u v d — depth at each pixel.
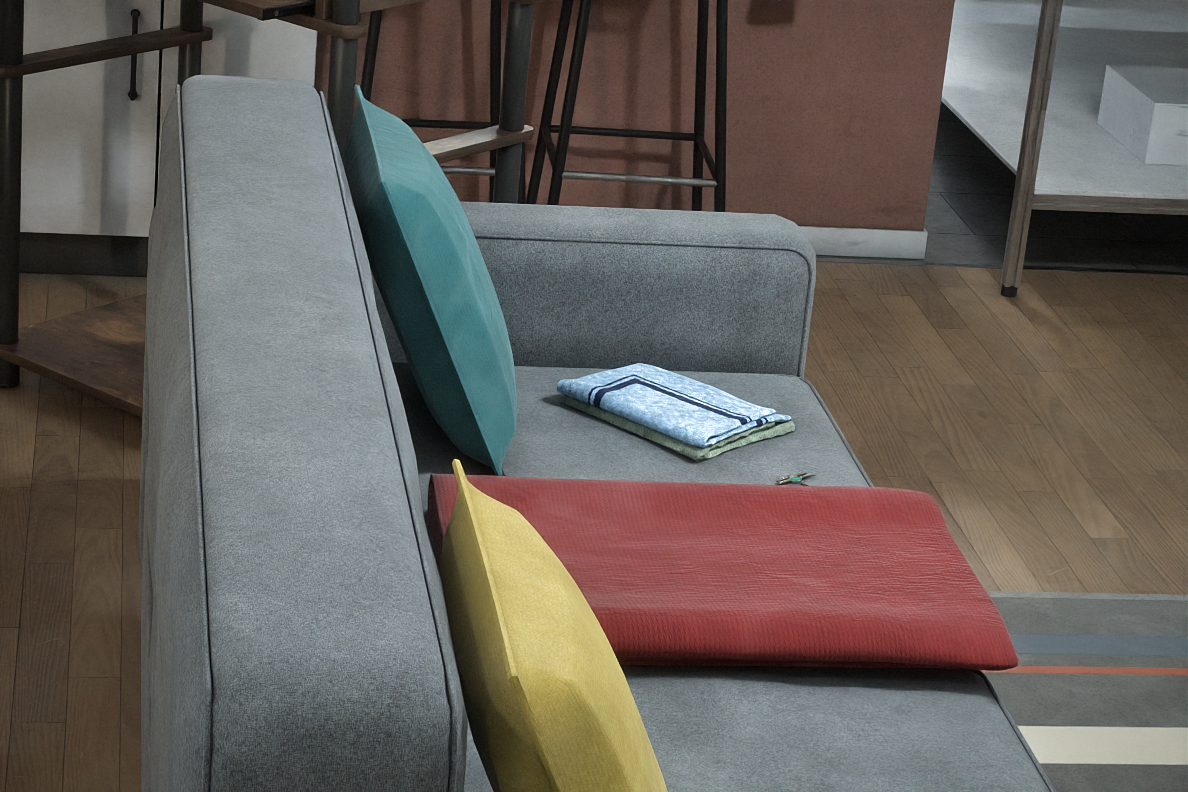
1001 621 3.118
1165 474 4.895
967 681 3.093
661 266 3.899
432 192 3.403
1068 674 4.114
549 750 2.202
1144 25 7.090
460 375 3.421
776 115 5.741
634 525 3.275
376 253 3.386
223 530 2.352
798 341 3.980
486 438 3.453
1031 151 5.620
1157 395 5.261
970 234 6.097
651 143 5.724
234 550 2.313
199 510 2.415
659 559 3.194
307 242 3.059
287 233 3.081
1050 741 3.912
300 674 2.127
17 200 4.682
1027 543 4.561
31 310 5.148
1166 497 4.797
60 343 4.793
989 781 2.867
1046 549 4.545
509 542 2.433
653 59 5.660
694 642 3.005
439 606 2.311
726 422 3.638
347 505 2.415
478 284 3.455
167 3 5.114
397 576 2.294
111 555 4.212
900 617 3.078
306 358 2.733
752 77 5.704
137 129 5.191
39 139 5.171
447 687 2.159
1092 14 7.154
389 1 4.227
